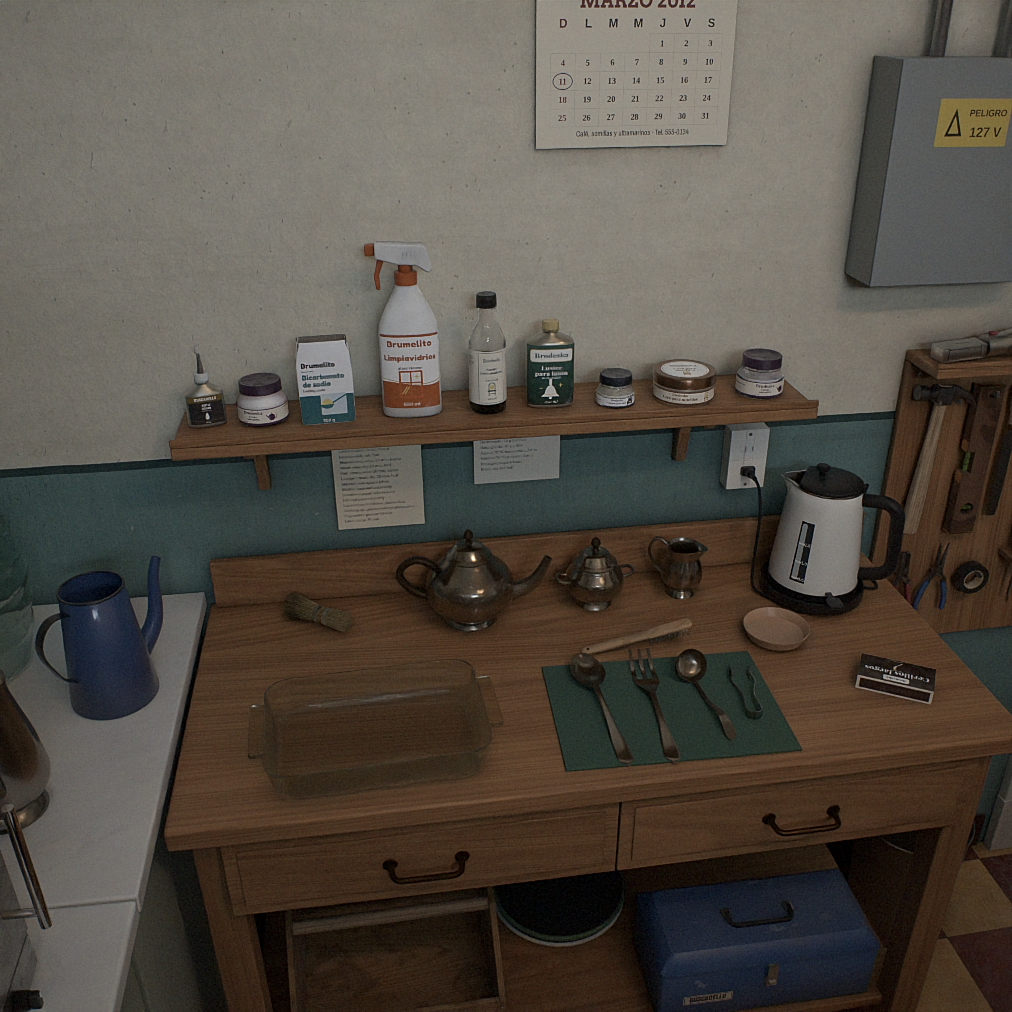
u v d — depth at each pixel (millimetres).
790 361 1717
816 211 1601
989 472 1864
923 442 1811
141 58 1356
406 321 1468
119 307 1505
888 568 1682
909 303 1700
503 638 1648
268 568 1714
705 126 1506
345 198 1484
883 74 1477
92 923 1112
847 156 1567
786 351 1707
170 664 1554
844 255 1643
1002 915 2184
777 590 1741
